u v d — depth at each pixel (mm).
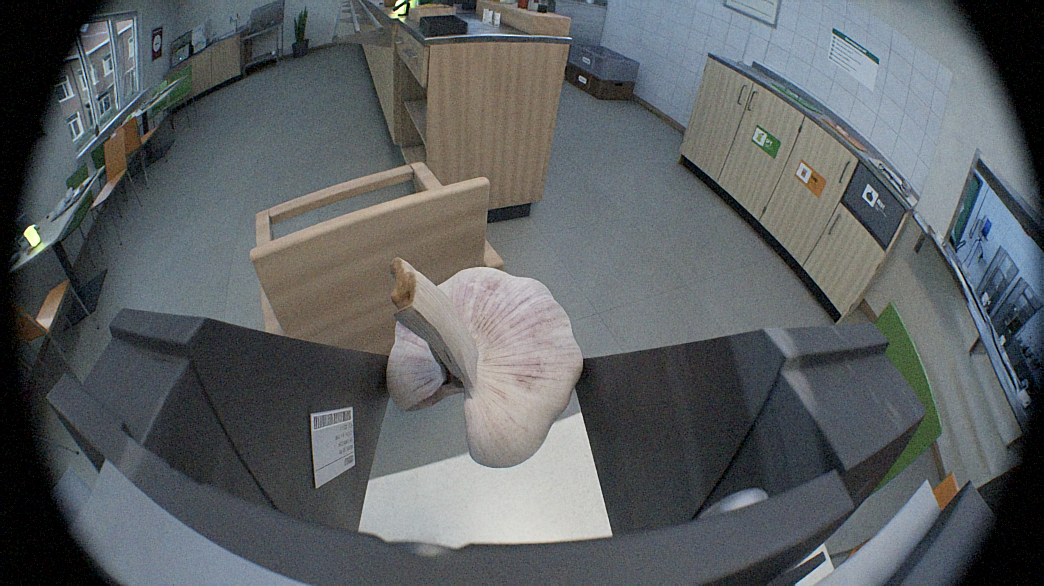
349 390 80
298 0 3667
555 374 103
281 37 4006
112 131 1461
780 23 1715
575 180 2227
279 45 4121
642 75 3277
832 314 1745
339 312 471
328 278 426
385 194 1935
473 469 393
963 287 803
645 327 1545
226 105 3023
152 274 1329
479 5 1530
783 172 1803
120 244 1399
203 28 2600
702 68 2610
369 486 359
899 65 898
